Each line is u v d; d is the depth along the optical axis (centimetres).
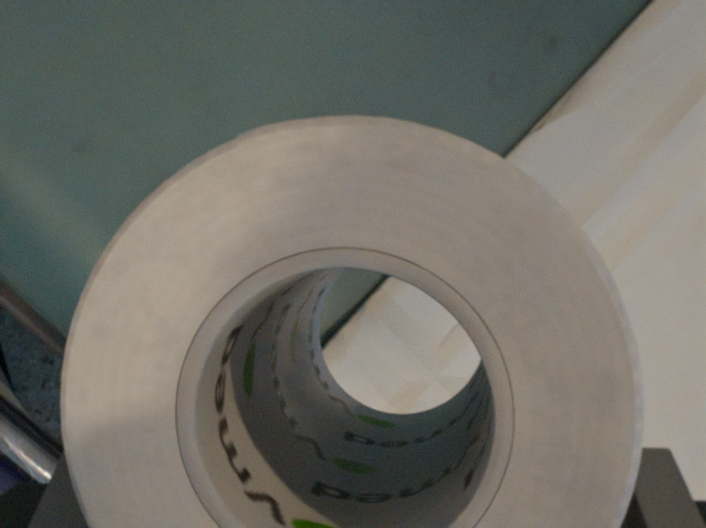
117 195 33.7
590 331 8.6
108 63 32.4
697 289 41.3
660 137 38.8
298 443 12.4
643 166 38.9
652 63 37.7
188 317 9.1
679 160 39.3
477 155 8.6
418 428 15.0
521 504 8.9
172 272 9.0
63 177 33.1
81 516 10.4
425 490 11.1
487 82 36.3
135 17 32.2
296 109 34.6
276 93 34.3
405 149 8.6
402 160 8.6
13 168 32.8
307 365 15.0
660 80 38.0
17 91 31.9
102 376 9.3
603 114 37.8
